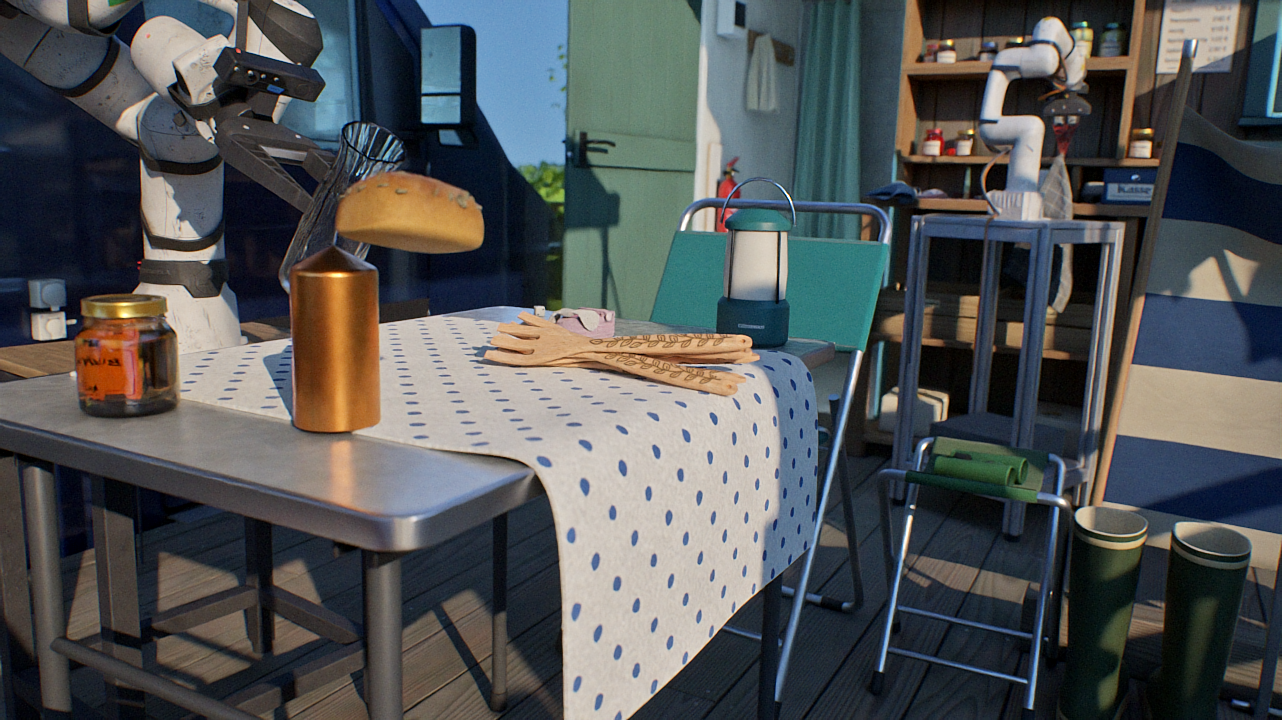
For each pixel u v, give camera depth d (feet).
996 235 8.309
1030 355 8.164
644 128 12.345
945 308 10.468
